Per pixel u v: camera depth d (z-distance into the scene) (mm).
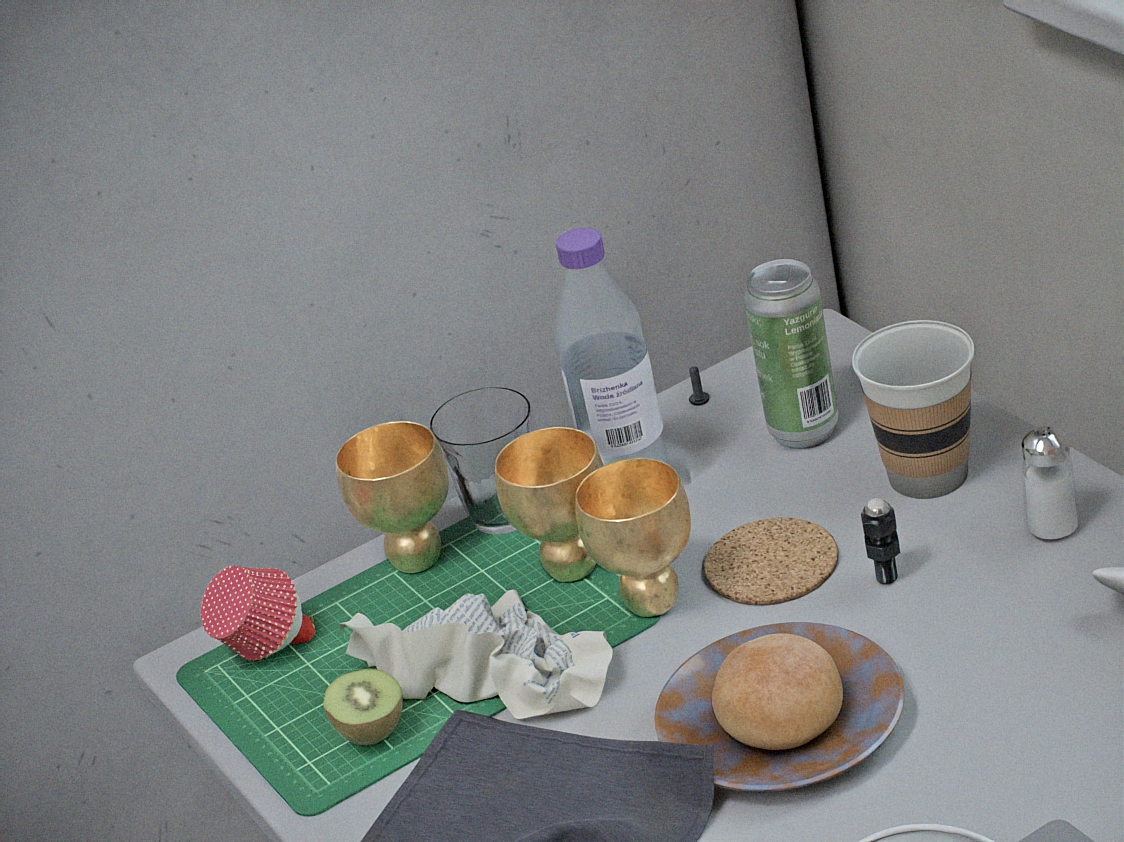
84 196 1801
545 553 1772
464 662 1669
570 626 1740
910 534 1772
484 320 2058
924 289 2170
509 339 2081
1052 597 1687
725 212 2163
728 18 2078
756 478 1862
